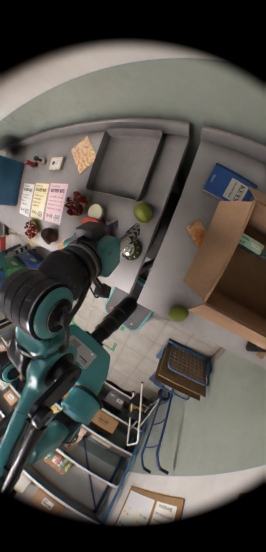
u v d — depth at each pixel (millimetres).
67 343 147
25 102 252
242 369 821
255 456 285
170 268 473
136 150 397
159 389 1752
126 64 127
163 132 336
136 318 1366
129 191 454
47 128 453
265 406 449
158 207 434
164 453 880
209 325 461
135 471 942
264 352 381
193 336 1404
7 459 91
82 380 520
